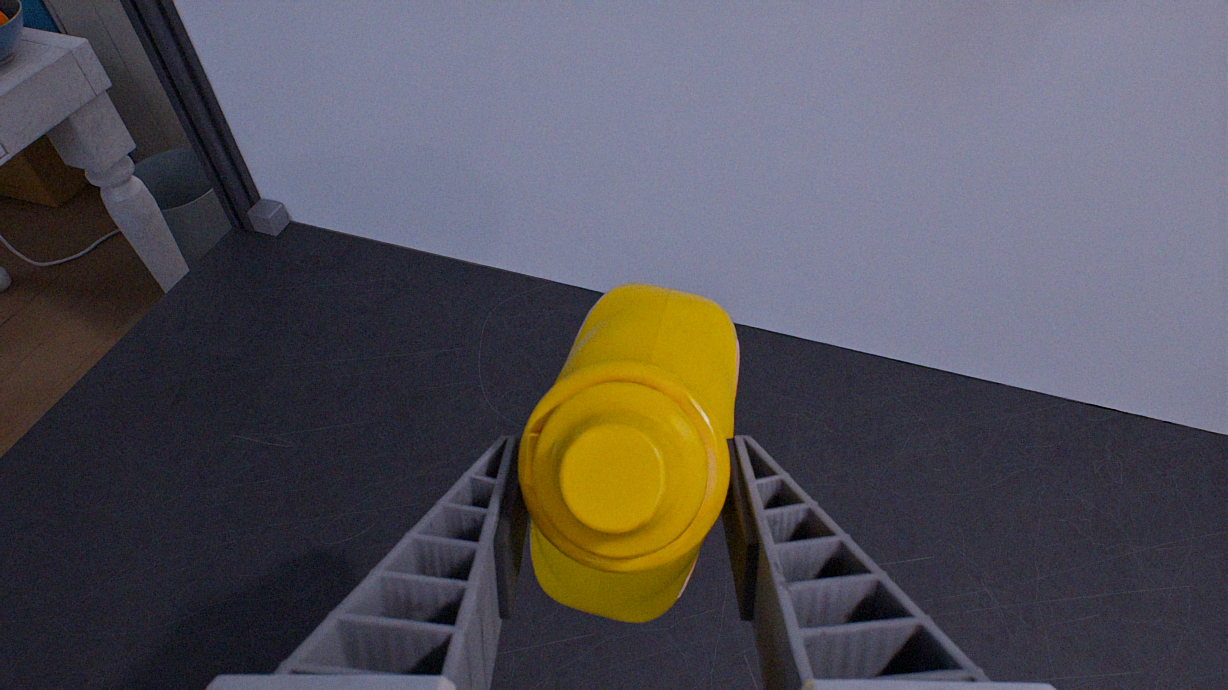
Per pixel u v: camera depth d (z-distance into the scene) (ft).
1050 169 1.890
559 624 1.989
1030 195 1.952
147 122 7.319
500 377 2.510
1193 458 2.210
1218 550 2.037
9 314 6.705
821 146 2.052
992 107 1.834
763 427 2.341
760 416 2.366
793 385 2.435
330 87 2.502
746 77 1.990
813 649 0.352
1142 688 1.834
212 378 2.564
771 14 1.859
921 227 2.118
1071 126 1.804
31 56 4.428
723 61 1.982
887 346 2.453
